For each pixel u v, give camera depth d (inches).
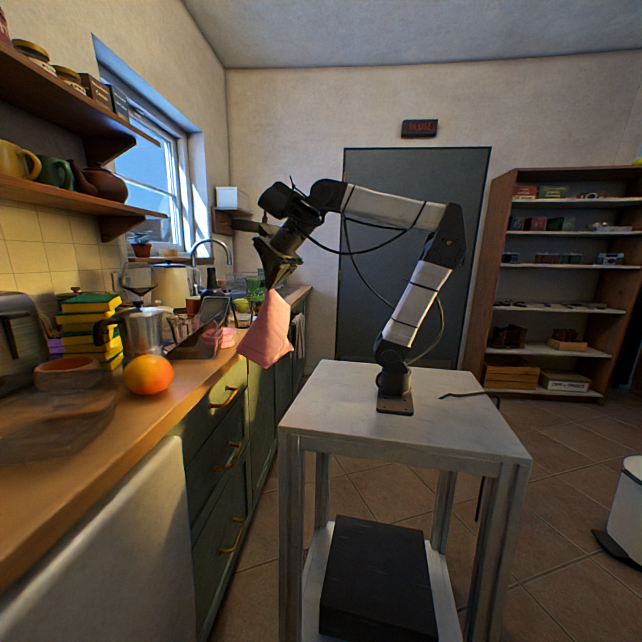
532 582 39.88
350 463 60.59
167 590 18.78
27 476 13.13
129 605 15.43
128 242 58.02
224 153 85.74
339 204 22.78
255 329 27.85
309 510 49.19
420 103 82.19
